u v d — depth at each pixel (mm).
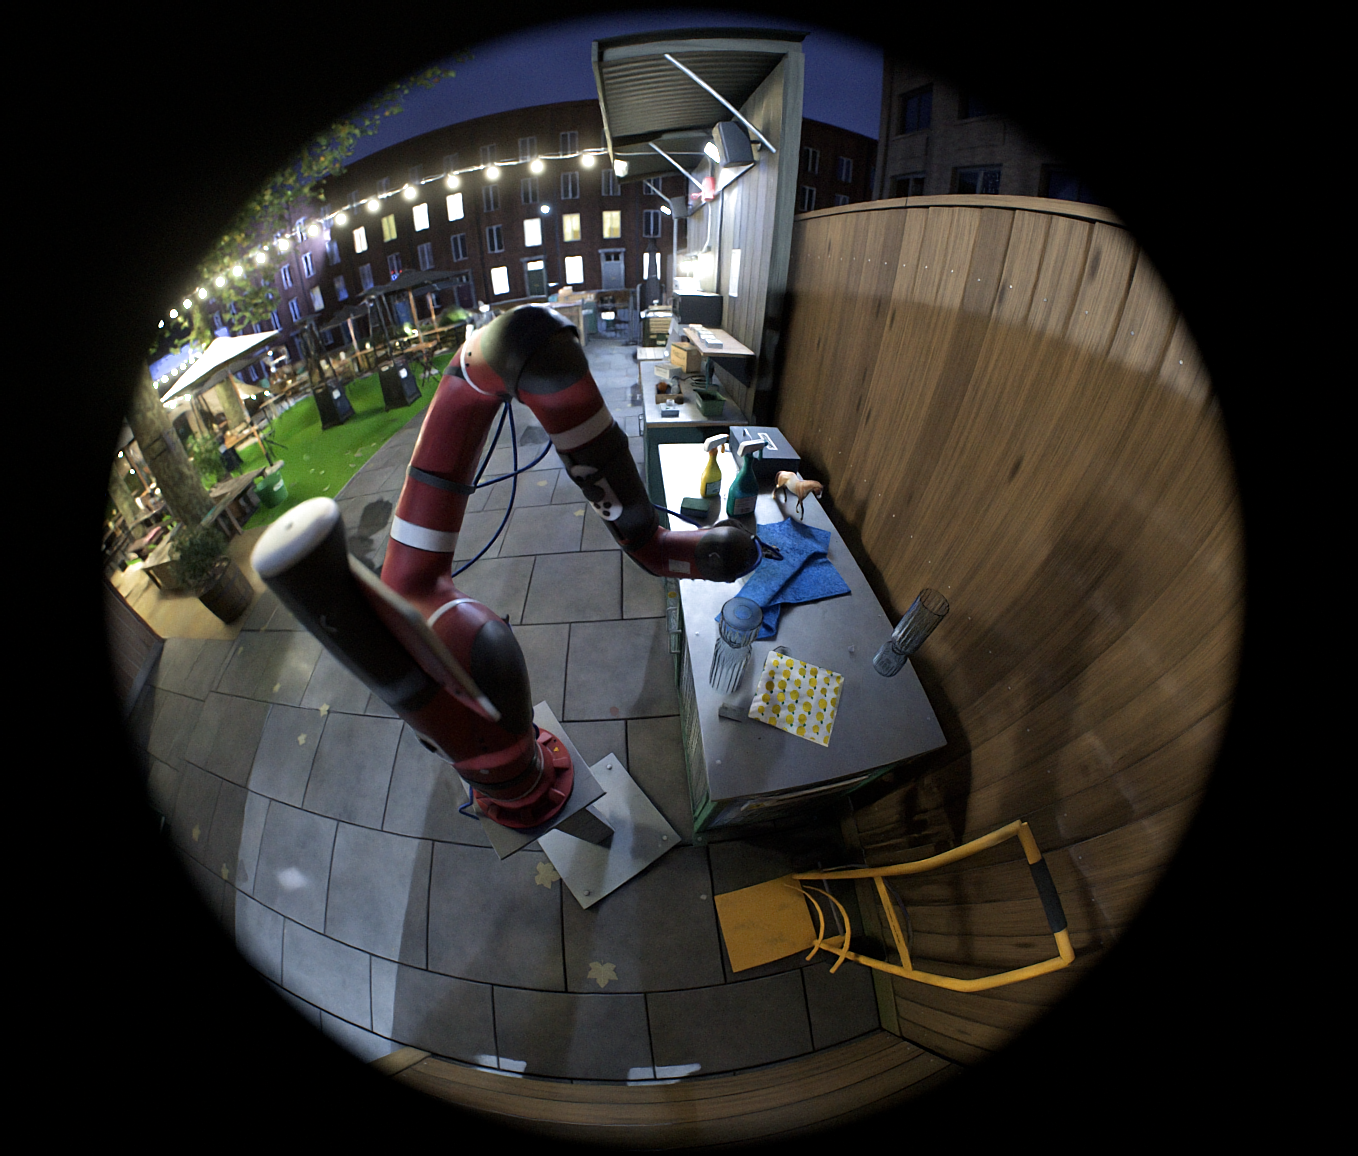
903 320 787
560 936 983
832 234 966
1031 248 333
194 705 1254
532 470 3236
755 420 1905
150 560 1724
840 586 1013
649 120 1277
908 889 802
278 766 1211
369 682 265
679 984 873
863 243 831
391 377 4609
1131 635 313
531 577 2293
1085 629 411
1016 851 475
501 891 1080
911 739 696
